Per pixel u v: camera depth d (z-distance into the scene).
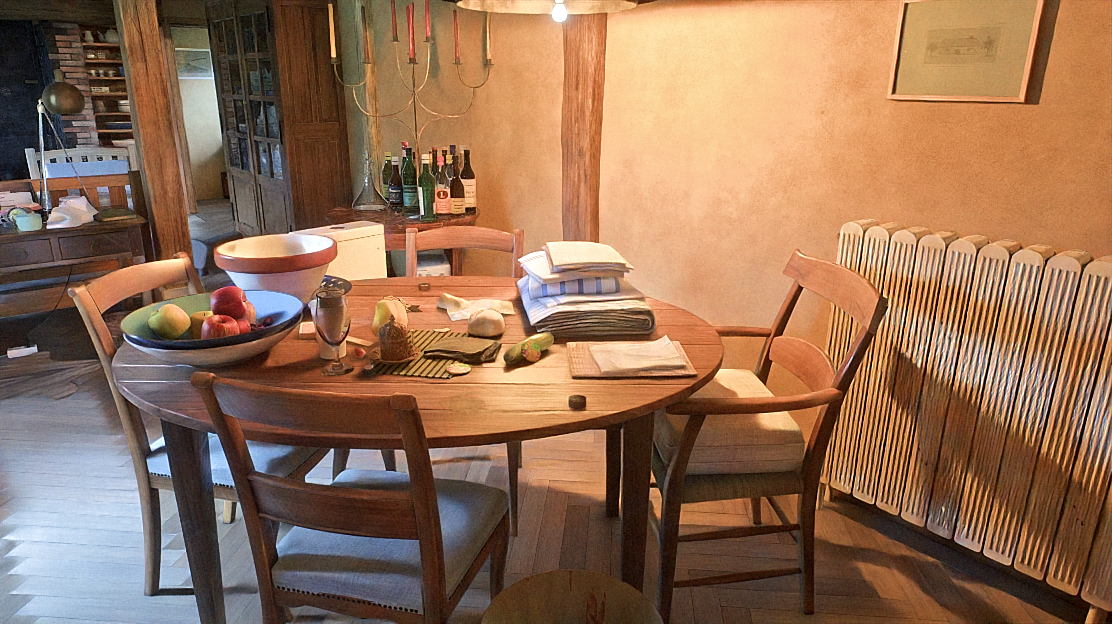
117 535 2.315
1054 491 1.899
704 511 2.470
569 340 1.871
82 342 4.017
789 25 2.372
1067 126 1.841
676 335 1.915
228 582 2.103
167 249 4.057
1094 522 1.841
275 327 1.643
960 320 1.999
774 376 2.684
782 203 2.519
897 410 2.191
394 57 4.386
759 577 1.928
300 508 1.351
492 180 3.840
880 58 2.167
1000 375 1.945
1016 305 1.884
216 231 7.015
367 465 2.750
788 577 2.142
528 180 3.601
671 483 1.778
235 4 5.050
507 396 1.534
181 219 4.065
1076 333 1.791
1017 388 2.011
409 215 3.674
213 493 1.751
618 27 2.948
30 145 7.520
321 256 2.052
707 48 2.635
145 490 1.920
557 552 2.248
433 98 4.135
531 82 3.438
